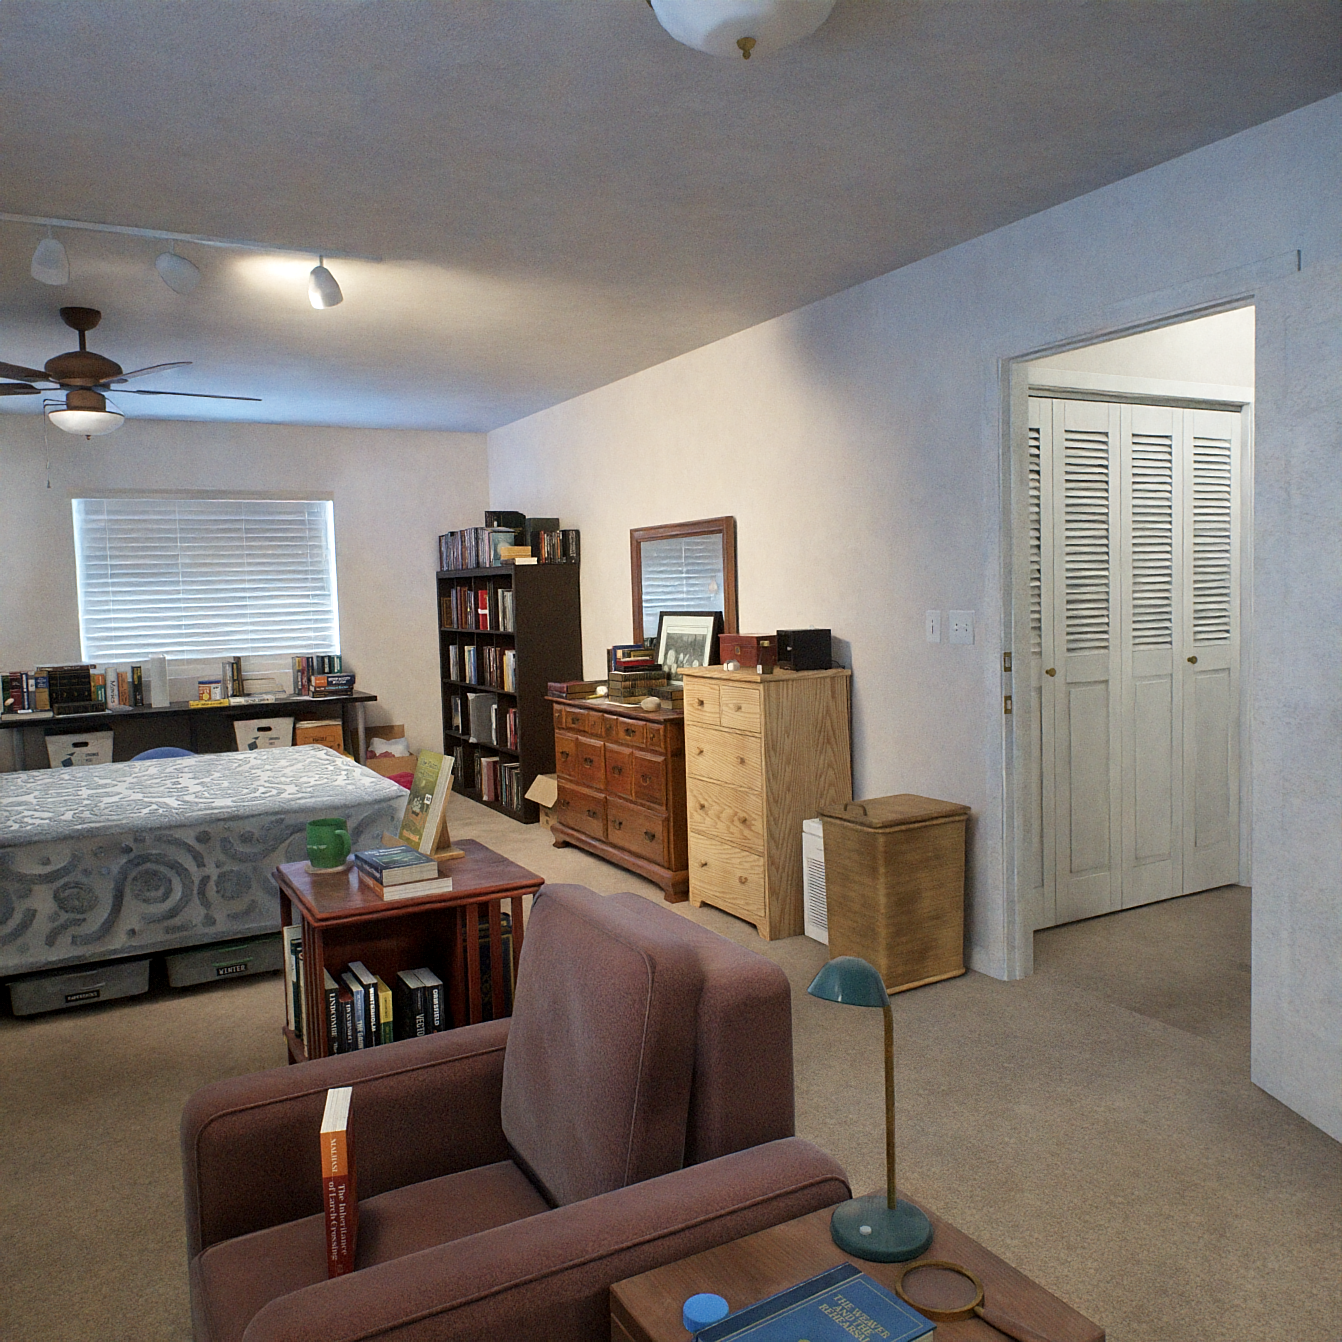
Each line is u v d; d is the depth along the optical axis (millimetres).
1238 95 2622
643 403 5742
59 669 6417
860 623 4298
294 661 7088
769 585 4829
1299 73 2515
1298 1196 2398
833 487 4397
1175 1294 2085
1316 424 2583
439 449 7639
